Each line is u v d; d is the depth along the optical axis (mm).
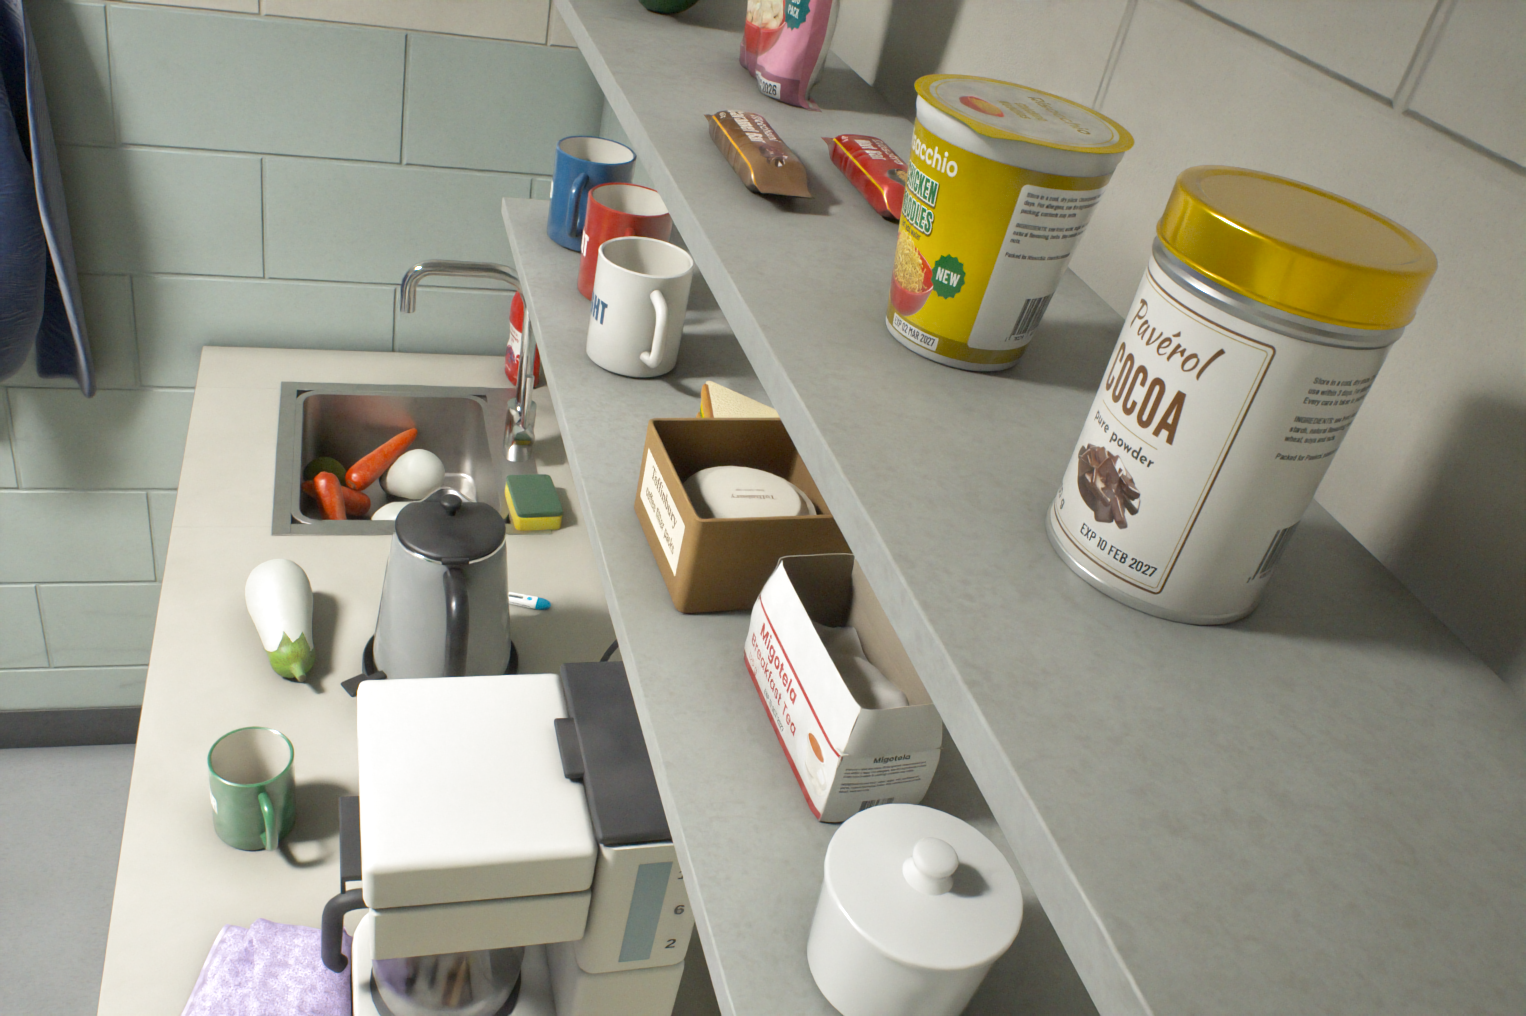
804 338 525
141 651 2265
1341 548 464
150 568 2165
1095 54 668
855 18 977
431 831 855
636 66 828
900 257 524
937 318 516
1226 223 342
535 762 926
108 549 2119
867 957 533
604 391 1002
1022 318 515
